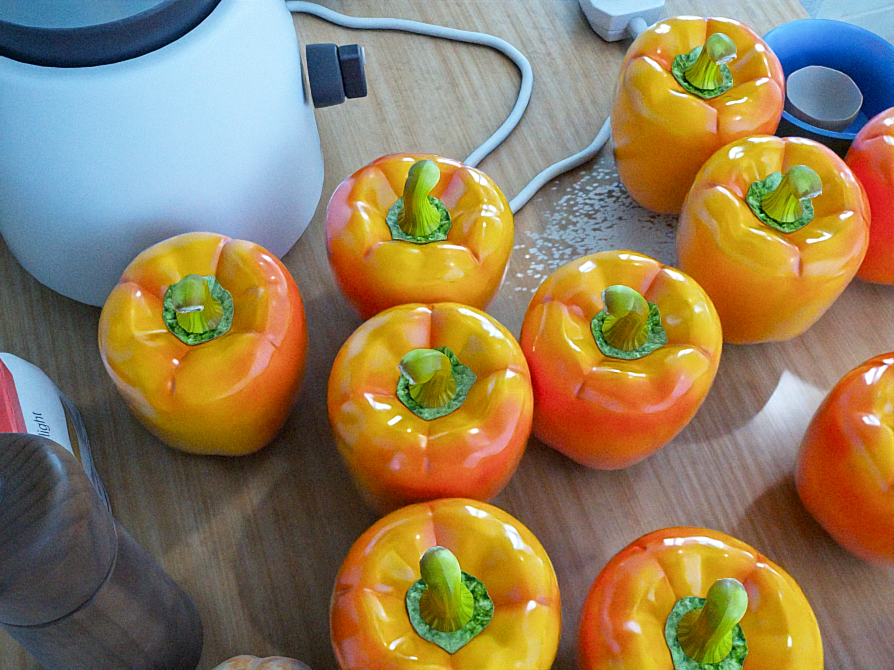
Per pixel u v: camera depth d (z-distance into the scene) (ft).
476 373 1.257
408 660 1.043
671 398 1.235
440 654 1.069
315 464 1.472
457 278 1.329
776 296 1.388
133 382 1.242
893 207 1.444
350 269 1.351
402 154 1.436
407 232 1.386
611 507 1.450
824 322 1.631
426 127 1.831
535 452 1.493
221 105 1.321
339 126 1.826
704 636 1.051
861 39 1.793
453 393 1.255
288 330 1.286
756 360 1.589
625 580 1.105
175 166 1.328
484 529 1.134
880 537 1.233
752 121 1.506
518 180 1.771
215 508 1.431
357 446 1.213
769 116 1.519
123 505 1.430
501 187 1.761
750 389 1.561
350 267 1.349
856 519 1.243
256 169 1.434
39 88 1.222
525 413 1.222
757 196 1.440
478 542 1.132
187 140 1.314
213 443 1.340
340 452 1.254
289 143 1.487
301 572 1.386
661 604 1.109
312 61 1.488
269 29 1.371
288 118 1.458
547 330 1.290
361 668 1.056
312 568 1.389
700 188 1.433
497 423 1.201
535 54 1.940
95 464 1.462
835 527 1.304
